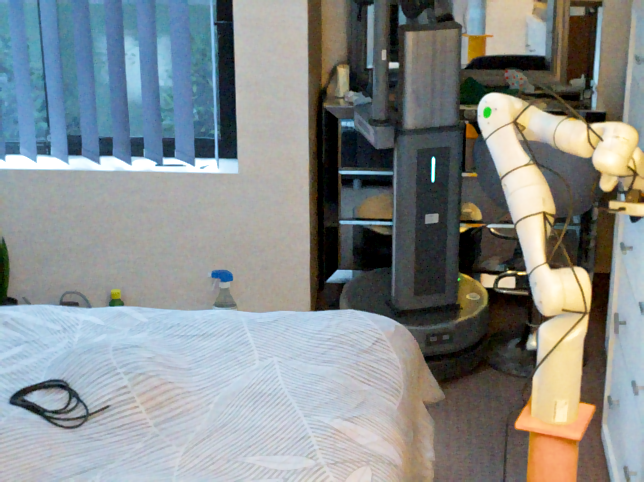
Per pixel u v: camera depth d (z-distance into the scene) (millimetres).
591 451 4437
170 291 5204
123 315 3937
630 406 3910
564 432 2880
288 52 4821
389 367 3715
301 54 4820
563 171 4553
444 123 4584
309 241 5087
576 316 2839
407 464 3409
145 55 4933
